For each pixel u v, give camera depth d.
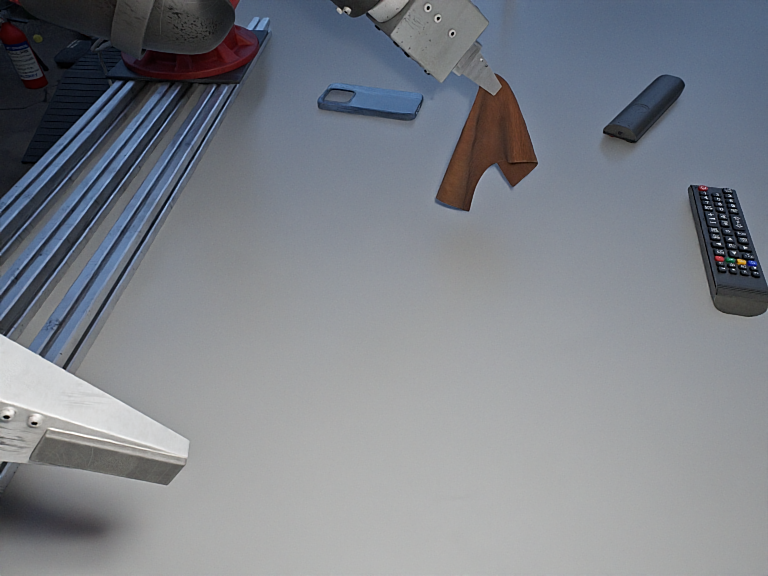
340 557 0.366
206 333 0.507
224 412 0.446
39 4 0.314
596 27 1.047
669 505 0.391
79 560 0.368
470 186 0.612
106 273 0.521
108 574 0.361
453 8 0.436
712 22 1.053
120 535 0.378
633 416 0.442
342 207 0.646
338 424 0.438
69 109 2.551
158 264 0.575
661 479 0.405
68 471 0.412
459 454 0.419
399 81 0.889
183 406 0.451
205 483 0.404
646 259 0.577
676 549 0.371
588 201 0.652
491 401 0.452
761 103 0.821
